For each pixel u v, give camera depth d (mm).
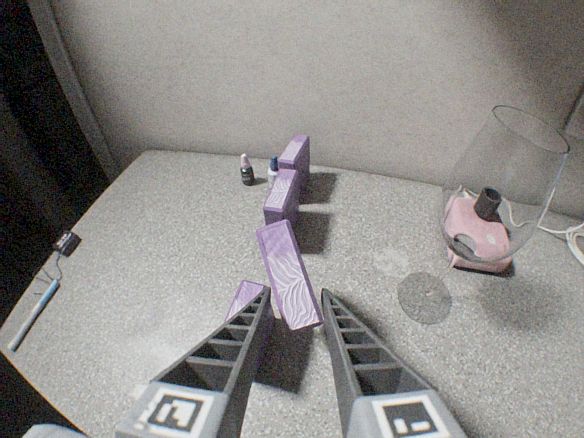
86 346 254
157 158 522
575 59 199
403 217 378
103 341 261
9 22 1073
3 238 1415
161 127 501
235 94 409
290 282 168
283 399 225
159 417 54
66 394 210
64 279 321
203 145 510
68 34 360
